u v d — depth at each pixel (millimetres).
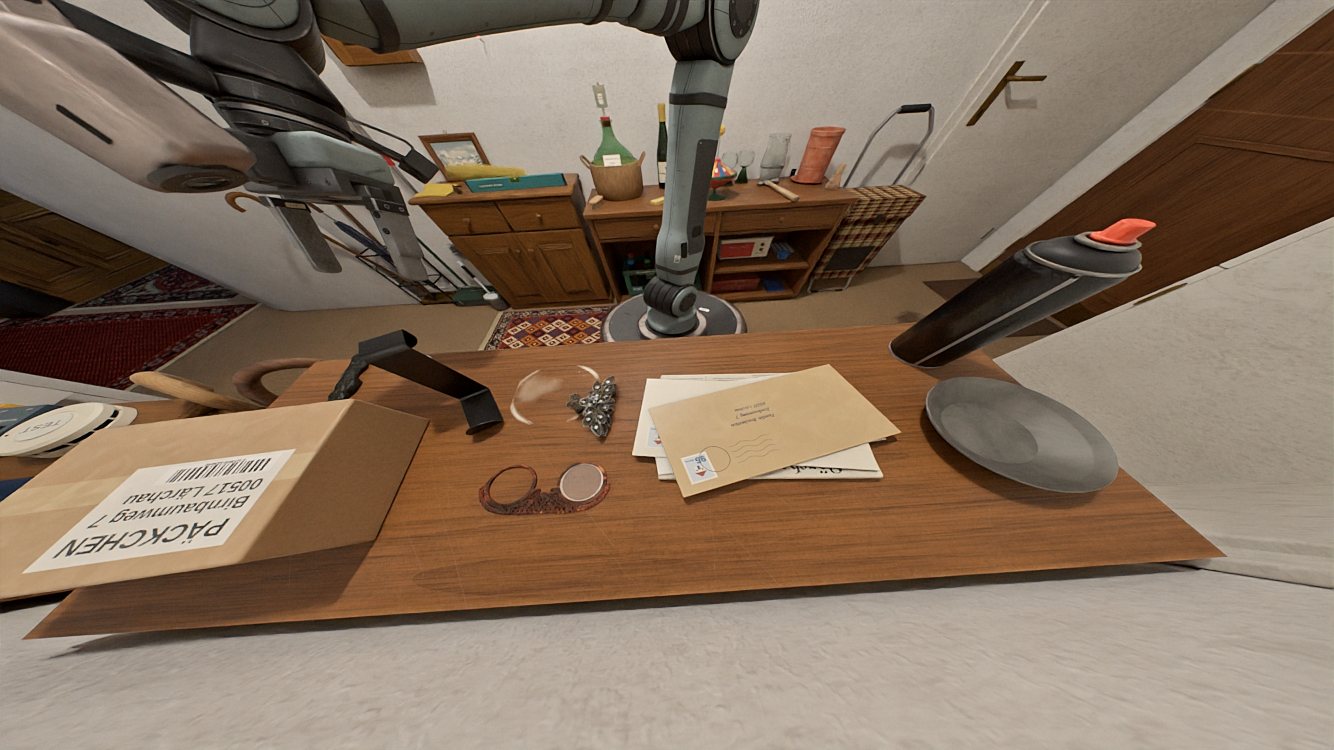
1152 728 87
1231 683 102
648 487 232
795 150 1241
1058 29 932
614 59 946
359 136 233
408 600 189
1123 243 169
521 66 948
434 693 126
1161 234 1164
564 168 1251
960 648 133
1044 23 918
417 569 200
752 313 1654
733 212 1137
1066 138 1247
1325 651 115
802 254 1528
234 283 1603
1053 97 1104
